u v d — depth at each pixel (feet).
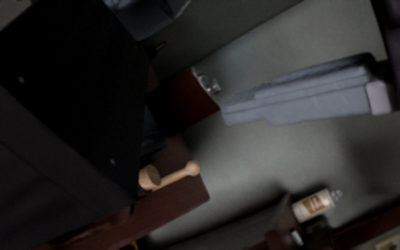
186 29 2.950
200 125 3.756
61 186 0.281
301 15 3.397
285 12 3.468
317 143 3.249
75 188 0.284
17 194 0.286
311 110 0.378
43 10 0.307
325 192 2.704
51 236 0.337
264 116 0.428
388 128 2.976
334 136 3.187
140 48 0.529
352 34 3.173
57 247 0.689
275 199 3.369
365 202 3.008
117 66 0.412
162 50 3.141
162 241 3.831
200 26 3.011
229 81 3.663
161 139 1.426
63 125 0.257
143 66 0.500
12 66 0.230
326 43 3.277
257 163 3.475
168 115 1.590
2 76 0.215
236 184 3.544
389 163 2.946
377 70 0.344
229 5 2.856
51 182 0.277
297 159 3.316
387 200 2.921
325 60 3.272
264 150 3.457
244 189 3.506
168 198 1.321
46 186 0.280
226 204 3.569
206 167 3.691
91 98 0.318
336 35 3.240
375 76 0.326
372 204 2.978
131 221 1.012
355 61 0.385
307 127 3.301
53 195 0.289
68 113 0.271
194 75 1.461
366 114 3.074
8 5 0.916
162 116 1.590
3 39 0.232
